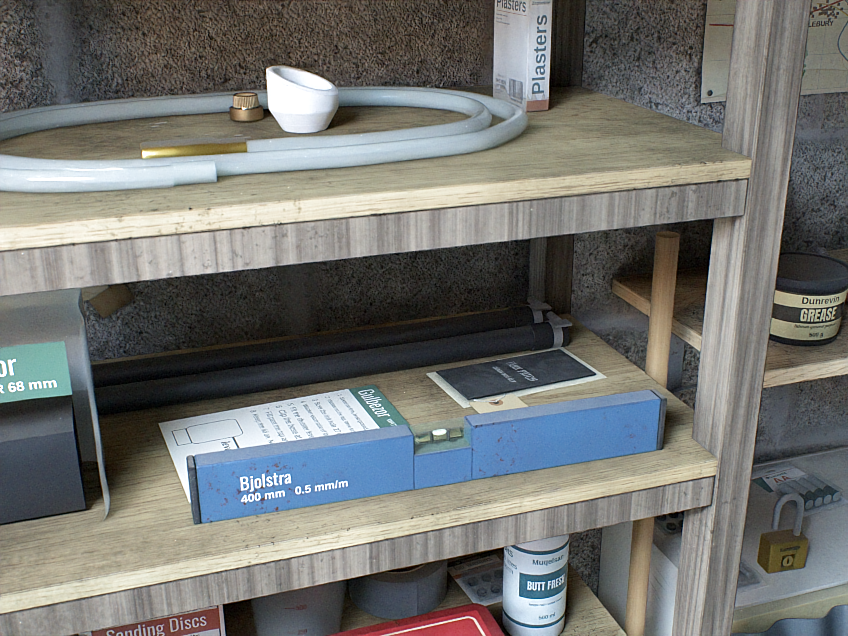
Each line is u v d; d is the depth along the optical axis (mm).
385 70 1108
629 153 806
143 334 1123
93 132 892
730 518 911
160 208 666
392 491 836
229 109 934
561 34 1081
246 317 1154
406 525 805
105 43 1009
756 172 791
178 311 1127
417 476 837
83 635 1088
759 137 781
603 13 1165
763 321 845
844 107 1313
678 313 1174
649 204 774
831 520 1341
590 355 1091
